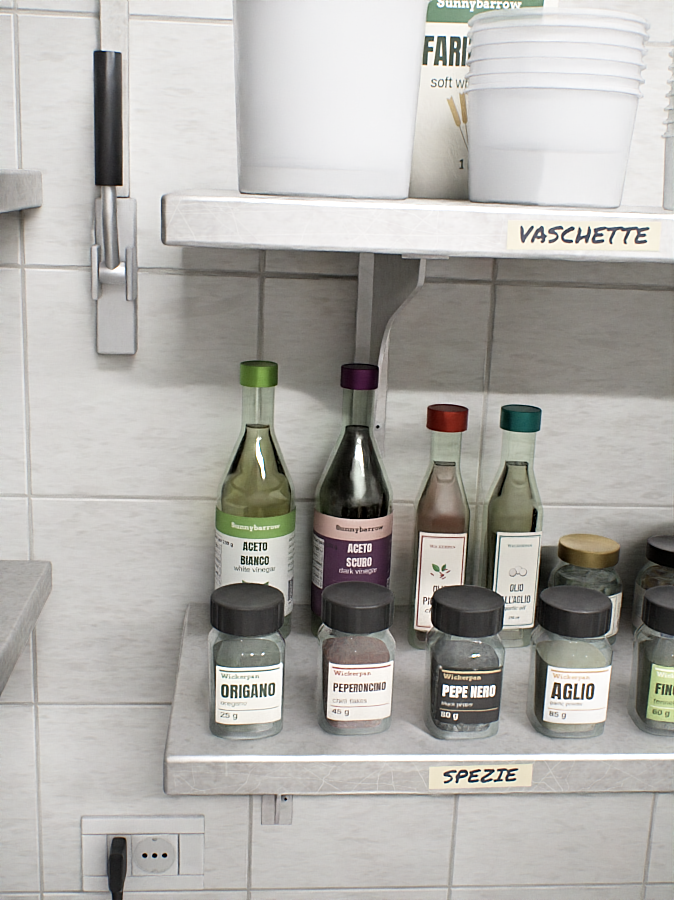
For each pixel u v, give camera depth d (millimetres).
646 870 1114
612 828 1097
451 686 758
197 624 951
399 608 1005
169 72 891
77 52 882
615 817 1094
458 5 793
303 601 1012
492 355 969
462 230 642
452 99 804
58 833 1051
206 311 941
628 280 962
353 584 789
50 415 952
